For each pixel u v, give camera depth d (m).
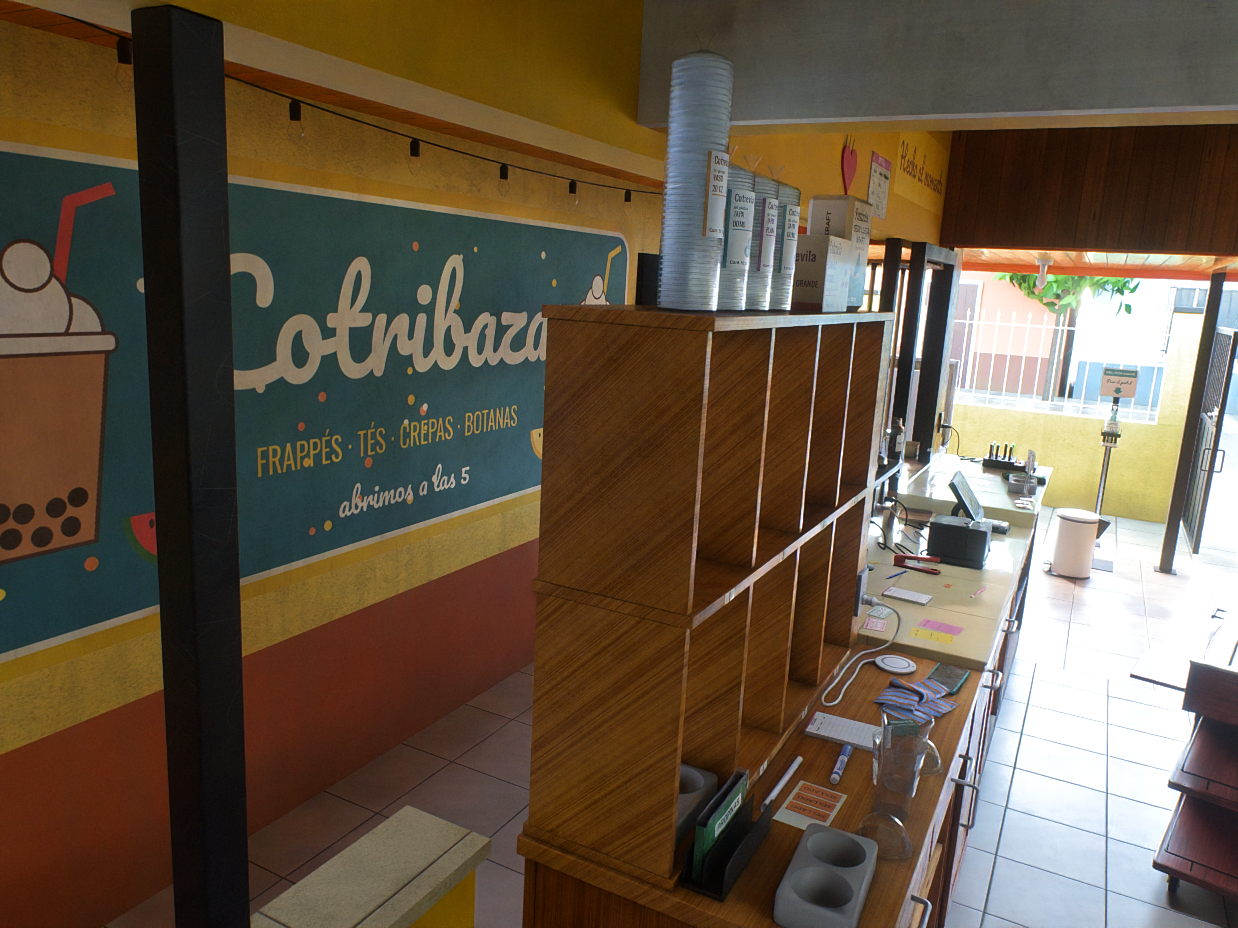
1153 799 3.428
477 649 3.910
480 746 3.542
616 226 4.458
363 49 1.047
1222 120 1.333
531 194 3.789
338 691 3.183
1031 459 3.742
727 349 1.508
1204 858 2.860
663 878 1.400
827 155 2.682
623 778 1.409
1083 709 4.156
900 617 2.582
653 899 1.402
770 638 1.844
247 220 2.579
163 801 2.606
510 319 3.779
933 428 4.607
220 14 0.881
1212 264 5.056
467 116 1.359
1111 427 6.279
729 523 1.554
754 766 1.738
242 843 1.054
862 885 1.368
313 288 2.826
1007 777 3.528
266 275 2.663
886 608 2.645
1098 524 6.074
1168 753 3.789
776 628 1.834
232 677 1.008
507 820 3.073
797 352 1.728
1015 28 1.336
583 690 1.420
